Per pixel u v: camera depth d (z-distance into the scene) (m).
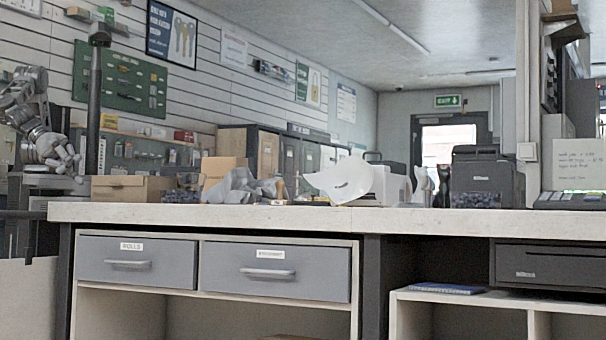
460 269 2.066
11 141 3.531
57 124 2.696
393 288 1.778
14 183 2.566
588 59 6.039
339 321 2.015
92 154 2.764
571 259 1.362
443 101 8.700
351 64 7.517
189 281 1.747
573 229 1.338
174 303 2.280
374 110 9.047
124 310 2.108
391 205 1.730
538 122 3.066
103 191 1.976
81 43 4.331
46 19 4.117
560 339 1.633
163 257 1.789
